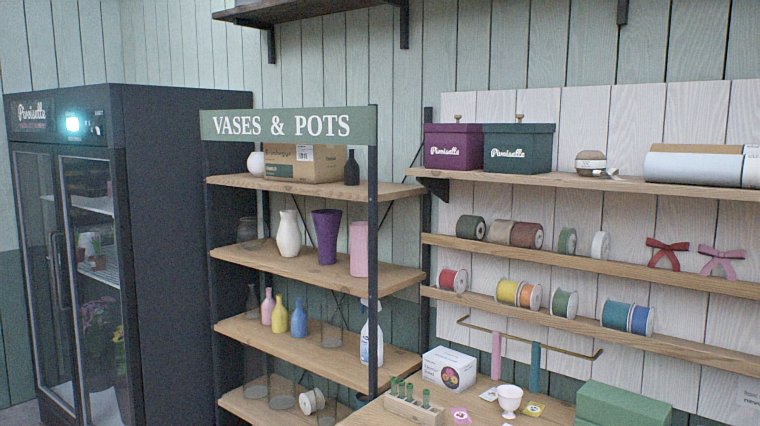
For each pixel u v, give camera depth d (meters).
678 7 1.427
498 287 1.743
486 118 1.806
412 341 2.161
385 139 2.123
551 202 1.697
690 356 1.386
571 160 1.640
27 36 2.980
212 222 2.378
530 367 1.713
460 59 1.864
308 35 2.326
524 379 1.859
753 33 1.330
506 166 1.578
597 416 1.489
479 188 1.856
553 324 1.616
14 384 3.098
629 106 1.515
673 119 1.449
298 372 2.658
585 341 1.682
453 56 1.881
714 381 1.464
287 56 2.426
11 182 2.985
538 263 1.750
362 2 1.999
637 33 1.498
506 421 1.645
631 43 1.511
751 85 1.330
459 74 1.874
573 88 1.609
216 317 2.446
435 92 1.946
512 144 1.557
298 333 2.277
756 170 1.172
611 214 1.583
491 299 1.835
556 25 1.639
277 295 2.351
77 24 3.172
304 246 2.460
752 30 1.331
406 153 2.064
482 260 1.884
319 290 2.485
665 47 1.458
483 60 1.808
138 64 3.295
